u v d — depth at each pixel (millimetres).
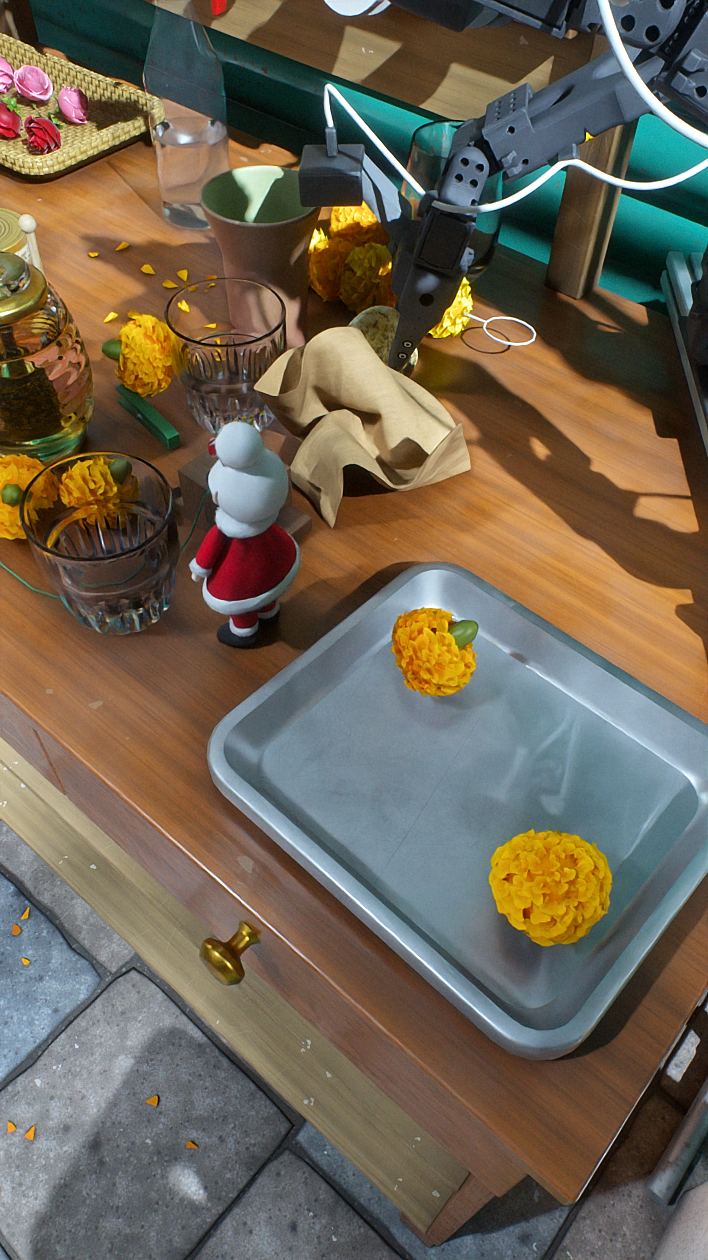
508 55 718
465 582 561
